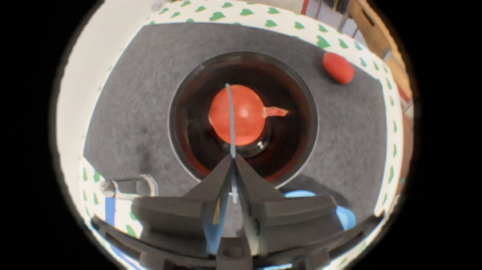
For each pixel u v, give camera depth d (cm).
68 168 17.9
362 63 28.9
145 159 24.0
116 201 22.0
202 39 30.7
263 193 7.2
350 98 25.7
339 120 24.6
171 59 29.6
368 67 28.7
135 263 16.8
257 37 30.3
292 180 22.3
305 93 18.1
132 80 28.8
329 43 30.5
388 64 33.8
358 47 30.7
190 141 19.2
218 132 19.4
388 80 27.7
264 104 24.4
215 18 33.5
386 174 20.8
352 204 20.0
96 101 28.8
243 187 8.5
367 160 22.1
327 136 23.9
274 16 33.2
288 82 19.7
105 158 24.1
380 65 29.2
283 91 21.3
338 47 30.2
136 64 30.1
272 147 22.5
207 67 19.8
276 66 19.6
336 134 23.9
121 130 25.6
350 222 17.7
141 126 25.7
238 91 18.4
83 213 19.0
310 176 22.3
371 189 20.2
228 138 19.0
